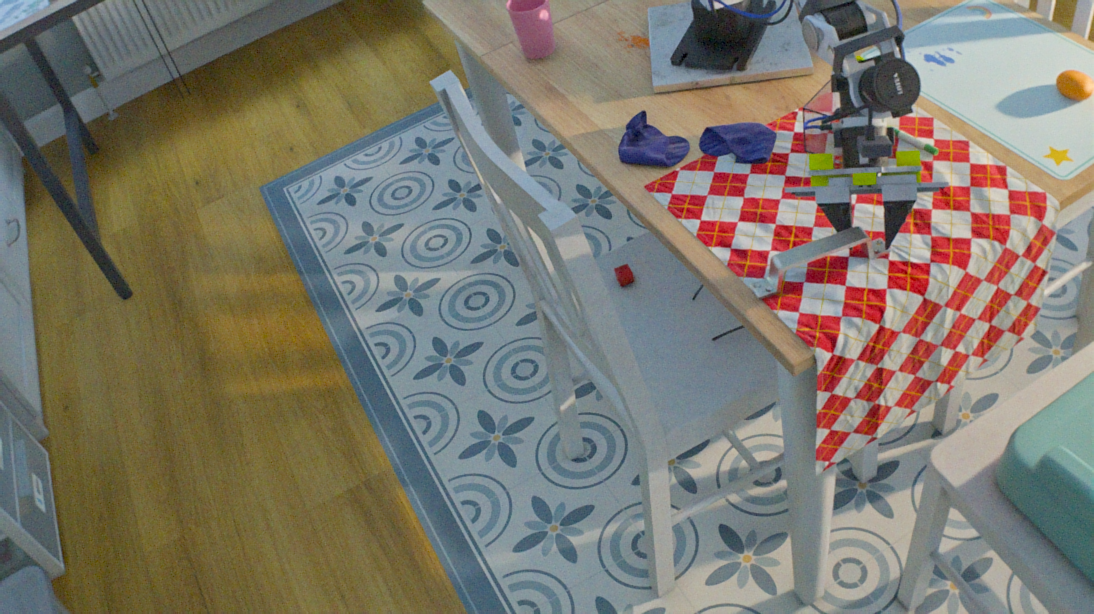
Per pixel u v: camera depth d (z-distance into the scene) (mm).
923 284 1137
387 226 2650
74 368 2520
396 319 2385
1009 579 1593
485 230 2550
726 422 1489
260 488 2099
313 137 3057
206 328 2516
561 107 1550
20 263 2738
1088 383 1215
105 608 1946
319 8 3712
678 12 1656
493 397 2147
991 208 1199
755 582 1709
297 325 2448
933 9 1547
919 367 1235
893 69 1053
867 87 1075
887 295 1135
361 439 2141
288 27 3673
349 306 2454
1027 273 1237
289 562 1946
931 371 1254
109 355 2526
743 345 1512
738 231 1266
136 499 2147
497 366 2208
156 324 2573
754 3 1612
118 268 2797
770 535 1769
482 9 1843
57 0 2116
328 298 2493
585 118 1515
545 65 1650
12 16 2127
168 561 2005
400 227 2635
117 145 3332
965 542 1664
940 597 1604
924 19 1531
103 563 2033
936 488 1315
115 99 3526
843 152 1164
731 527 1799
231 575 1949
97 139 3403
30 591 1710
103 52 3290
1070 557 1124
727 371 1483
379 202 2734
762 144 1363
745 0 1504
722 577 1731
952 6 1543
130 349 2524
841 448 1261
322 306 2476
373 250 2590
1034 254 1216
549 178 2648
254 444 2194
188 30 3400
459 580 1840
